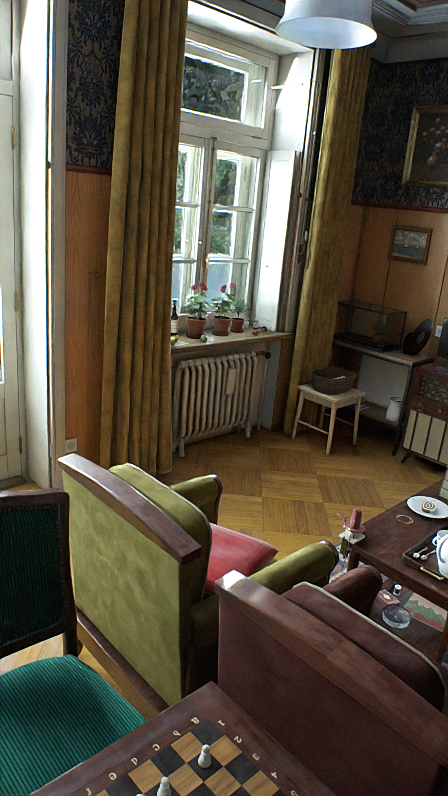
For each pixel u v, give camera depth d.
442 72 3.895
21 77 2.749
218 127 3.705
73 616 1.558
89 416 3.295
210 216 3.883
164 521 1.483
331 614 1.216
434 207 4.094
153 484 1.717
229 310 3.954
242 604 1.227
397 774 0.996
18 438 3.368
